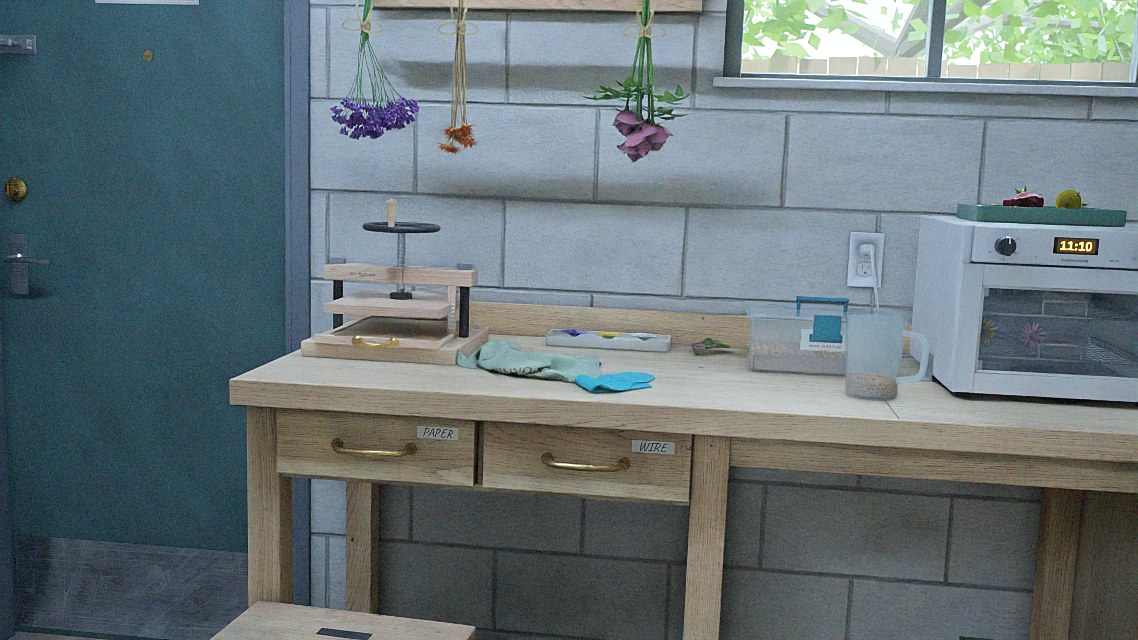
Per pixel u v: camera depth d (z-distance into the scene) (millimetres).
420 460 1803
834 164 2240
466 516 2452
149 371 2665
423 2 2280
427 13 2304
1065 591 2227
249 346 2622
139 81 2564
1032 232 1784
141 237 2618
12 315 2691
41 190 2634
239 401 1803
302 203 2386
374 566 2445
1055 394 1816
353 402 1778
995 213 1926
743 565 2385
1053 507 2206
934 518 2317
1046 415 1740
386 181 2367
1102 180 2178
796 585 2376
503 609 2472
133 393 2678
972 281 1807
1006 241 1762
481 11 2289
